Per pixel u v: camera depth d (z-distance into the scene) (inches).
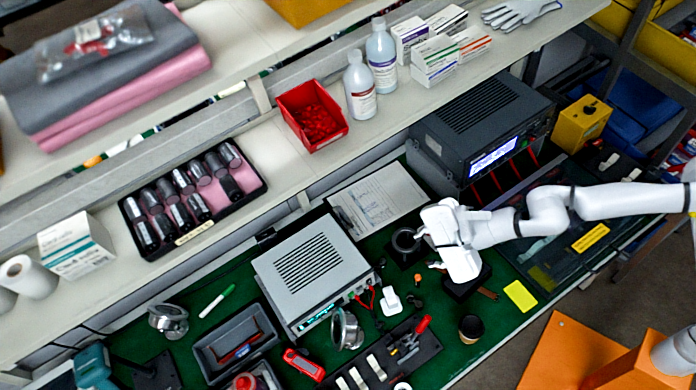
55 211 39.27
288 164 39.67
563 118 55.23
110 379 37.72
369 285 47.07
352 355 47.16
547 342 74.69
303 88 41.46
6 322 34.08
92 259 34.91
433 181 56.27
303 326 45.15
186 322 51.21
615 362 59.16
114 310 53.03
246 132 42.61
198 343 47.99
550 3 47.46
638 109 64.00
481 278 47.83
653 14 52.13
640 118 63.18
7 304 34.35
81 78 24.38
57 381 45.10
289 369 47.13
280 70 44.83
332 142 40.50
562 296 48.12
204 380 47.56
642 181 54.30
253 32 28.92
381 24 37.50
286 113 39.19
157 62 25.15
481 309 48.26
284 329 49.68
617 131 62.42
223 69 27.09
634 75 67.29
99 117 24.98
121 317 53.05
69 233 34.02
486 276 48.28
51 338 33.49
